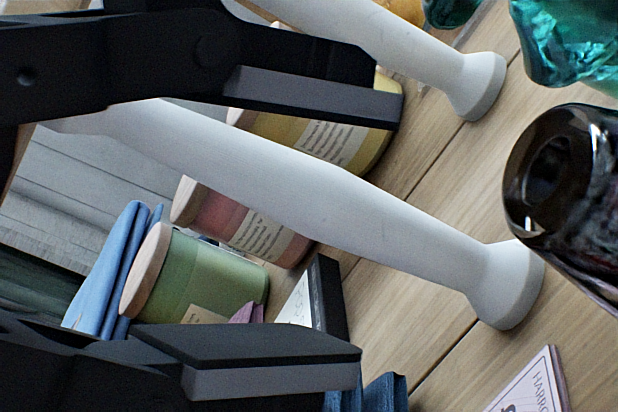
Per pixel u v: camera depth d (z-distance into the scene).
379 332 0.599
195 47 0.149
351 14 0.564
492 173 0.545
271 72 0.160
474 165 0.572
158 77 0.147
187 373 0.163
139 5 0.151
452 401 0.481
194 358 0.161
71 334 0.167
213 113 2.752
